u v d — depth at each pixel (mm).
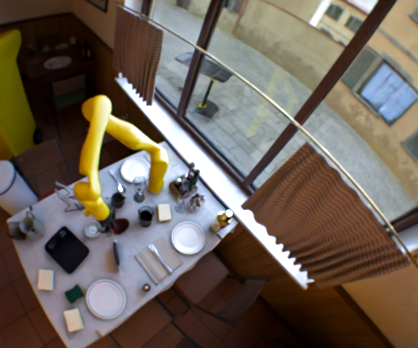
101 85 2109
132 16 1068
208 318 1449
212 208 1260
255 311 1597
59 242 797
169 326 1313
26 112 1422
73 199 968
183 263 996
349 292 873
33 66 1455
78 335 598
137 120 1752
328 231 787
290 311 1388
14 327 807
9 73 1006
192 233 1110
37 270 682
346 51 596
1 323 770
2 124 1042
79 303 689
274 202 946
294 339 1496
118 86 1761
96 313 684
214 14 926
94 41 1779
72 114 2187
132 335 879
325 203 742
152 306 1028
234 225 1240
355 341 963
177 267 970
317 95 774
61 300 659
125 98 1752
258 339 1431
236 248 1512
